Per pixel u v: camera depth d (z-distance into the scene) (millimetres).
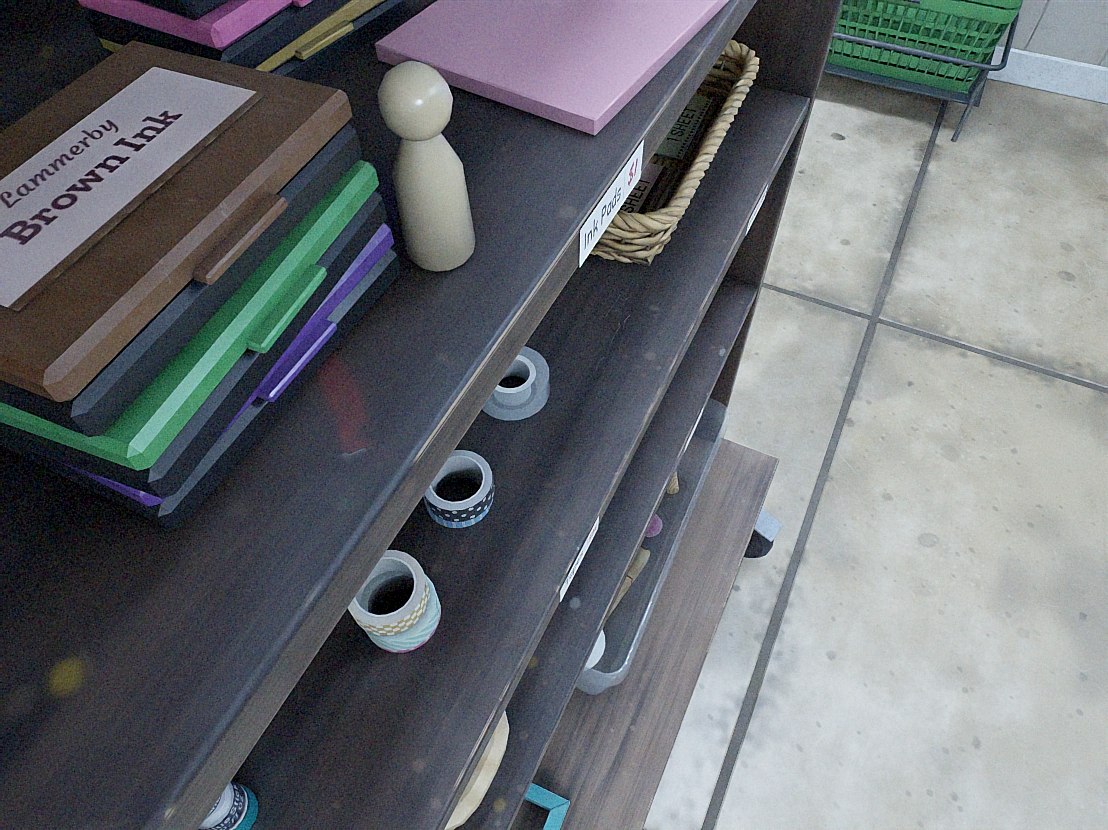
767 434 1443
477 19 311
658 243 585
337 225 192
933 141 1988
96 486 180
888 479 1381
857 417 1464
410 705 400
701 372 852
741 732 1130
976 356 1550
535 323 240
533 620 426
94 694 159
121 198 160
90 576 175
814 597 1250
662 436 802
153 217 157
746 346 1575
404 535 458
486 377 218
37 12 333
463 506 436
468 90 291
